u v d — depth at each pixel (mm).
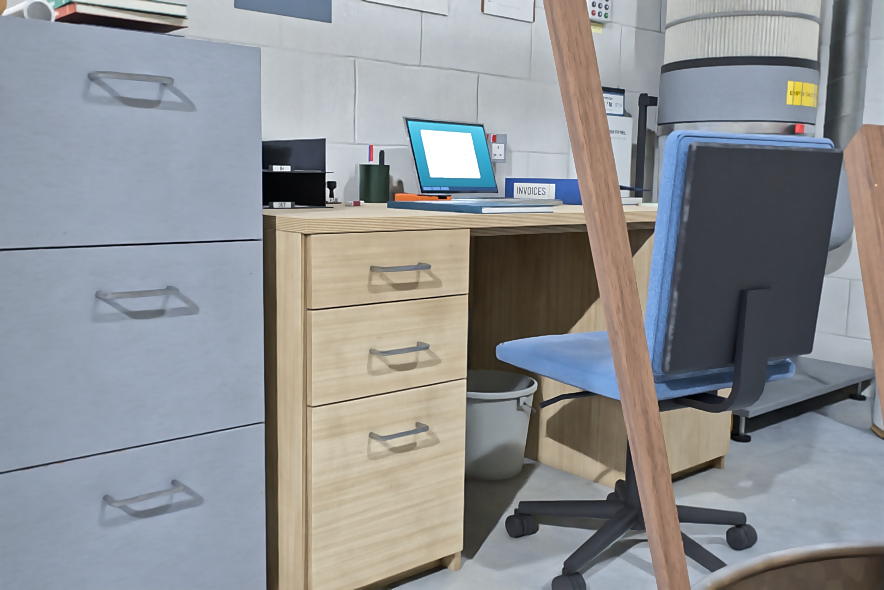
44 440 1261
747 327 1537
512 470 2338
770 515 2108
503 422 2279
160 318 1356
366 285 1525
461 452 1728
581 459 2348
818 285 1643
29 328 1229
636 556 1865
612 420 2257
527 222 1777
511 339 2519
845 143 3033
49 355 1252
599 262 275
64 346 1264
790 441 2713
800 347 1655
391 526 1628
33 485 1258
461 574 1766
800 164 1542
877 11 3175
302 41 2162
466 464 2315
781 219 1547
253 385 1479
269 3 2089
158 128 1319
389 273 1556
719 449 2384
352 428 1541
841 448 2650
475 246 2606
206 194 1383
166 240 1348
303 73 2175
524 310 2470
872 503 2198
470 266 2605
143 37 1288
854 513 2130
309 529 1516
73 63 1228
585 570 1794
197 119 1358
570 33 246
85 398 1293
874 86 3202
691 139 1432
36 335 1237
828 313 3398
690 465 2295
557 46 251
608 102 2829
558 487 2274
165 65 1315
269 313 1545
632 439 300
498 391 2514
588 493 2234
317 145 1882
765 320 1560
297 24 2148
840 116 3027
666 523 308
